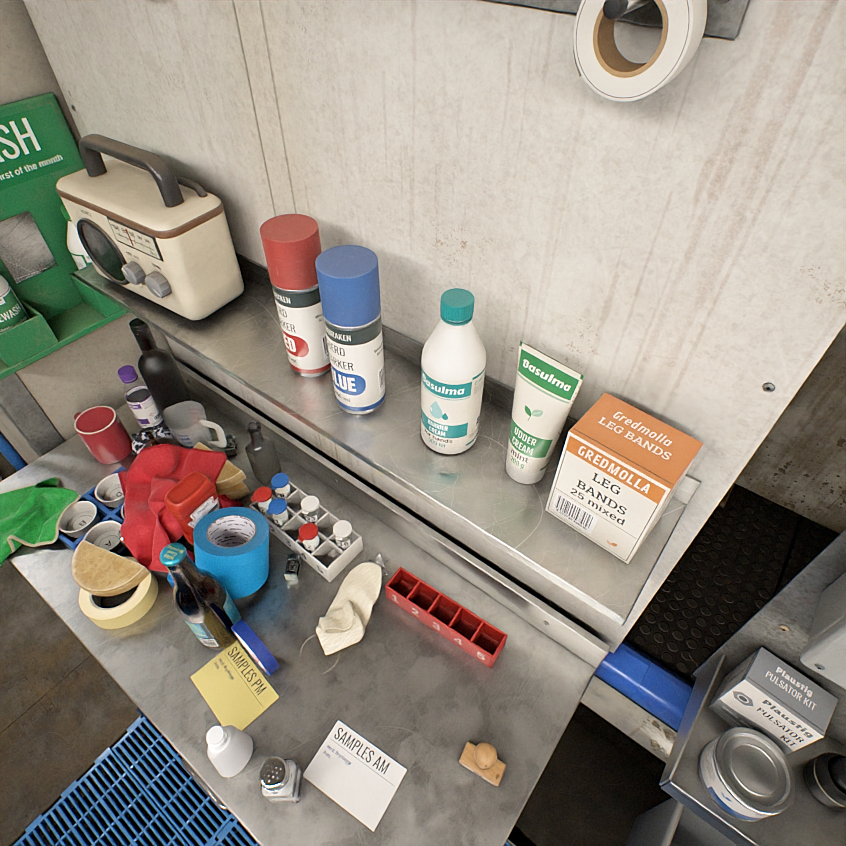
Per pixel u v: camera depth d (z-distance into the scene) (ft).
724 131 1.278
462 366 1.834
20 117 3.006
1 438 3.791
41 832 5.006
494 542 1.924
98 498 3.543
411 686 2.875
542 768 2.628
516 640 3.041
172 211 2.387
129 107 2.744
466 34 1.511
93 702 5.543
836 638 1.630
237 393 4.100
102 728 5.383
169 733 2.721
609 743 5.665
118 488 3.697
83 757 5.215
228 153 2.471
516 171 1.659
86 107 3.003
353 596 3.189
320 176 2.193
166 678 2.897
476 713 2.789
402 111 1.782
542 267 1.803
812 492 3.496
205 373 4.265
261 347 2.598
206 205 2.442
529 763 2.641
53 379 3.852
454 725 2.751
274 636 3.050
